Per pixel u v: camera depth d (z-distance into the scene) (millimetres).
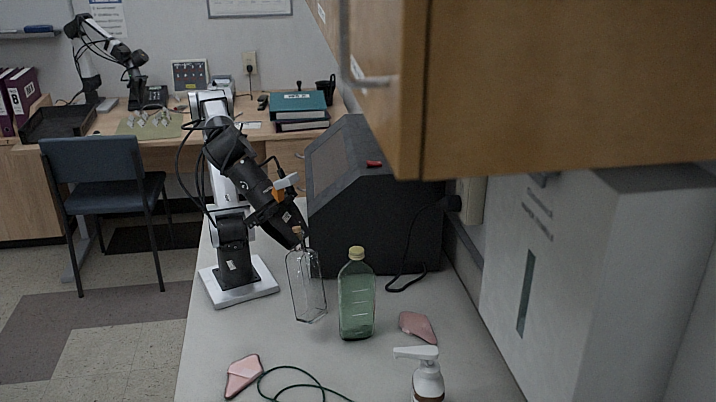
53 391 2222
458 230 1322
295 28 3117
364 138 1401
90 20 2747
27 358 2384
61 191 3125
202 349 1120
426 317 1187
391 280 1289
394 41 415
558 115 436
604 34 412
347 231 1270
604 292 573
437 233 1296
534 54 411
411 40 394
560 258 641
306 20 3107
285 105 2666
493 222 834
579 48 414
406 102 414
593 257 573
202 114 1214
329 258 1297
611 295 576
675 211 540
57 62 3010
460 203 1200
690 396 616
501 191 795
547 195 661
